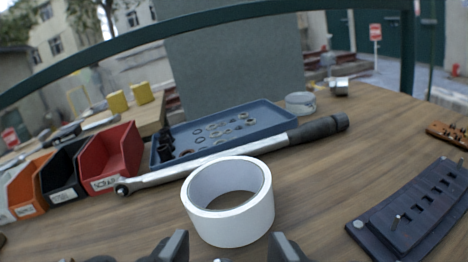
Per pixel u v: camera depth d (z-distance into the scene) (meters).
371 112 0.400
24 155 0.744
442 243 0.133
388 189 0.219
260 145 0.339
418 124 0.315
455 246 0.124
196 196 0.254
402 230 0.150
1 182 0.369
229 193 0.291
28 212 0.311
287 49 0.886
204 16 0.436
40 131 5.047
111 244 0.240
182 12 0.716
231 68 0.858
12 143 2.270
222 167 0.274
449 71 2.802
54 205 0.334
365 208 0.208
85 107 6.064
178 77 0.816
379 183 0.232
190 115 0.893
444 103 1.606
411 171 0.229
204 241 0.226
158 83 6.492
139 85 0.904
